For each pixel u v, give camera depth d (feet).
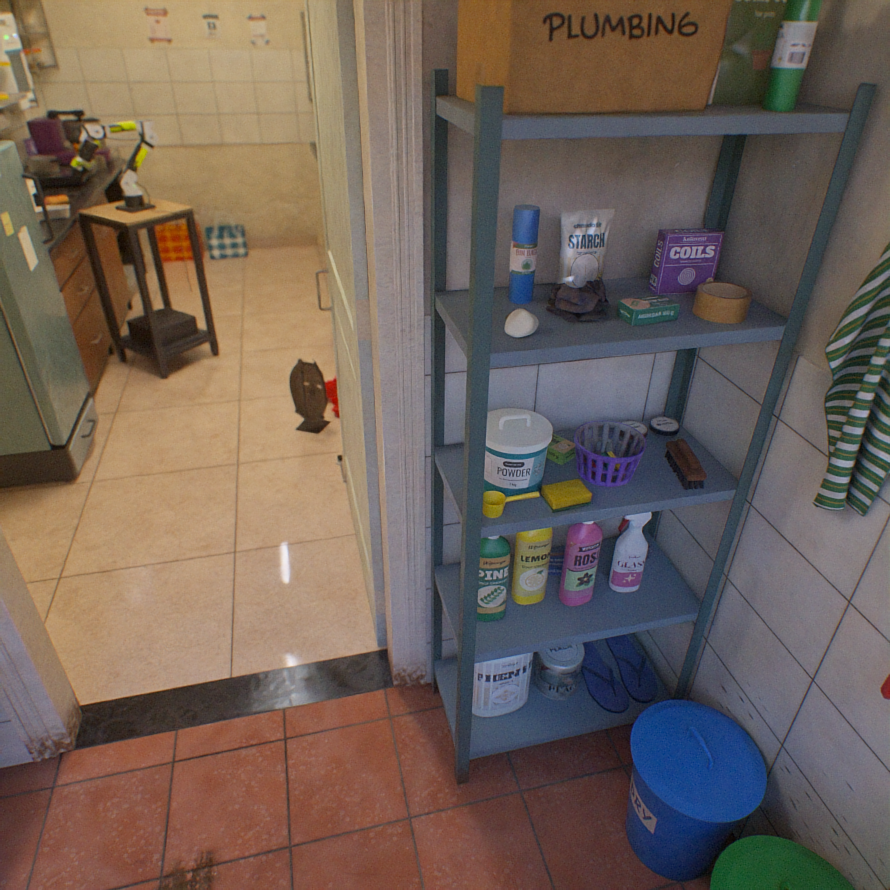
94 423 10.193
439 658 6.538
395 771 5.982
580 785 5.900
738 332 4.045
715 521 5.296
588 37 3.063
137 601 7.649
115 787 5.819
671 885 5.231
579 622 5.338
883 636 3.827
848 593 4.044
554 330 3.990
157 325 12.269
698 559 5.597
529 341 3.849
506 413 4.729
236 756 6.078
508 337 3.892
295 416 11.200
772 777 4.974
